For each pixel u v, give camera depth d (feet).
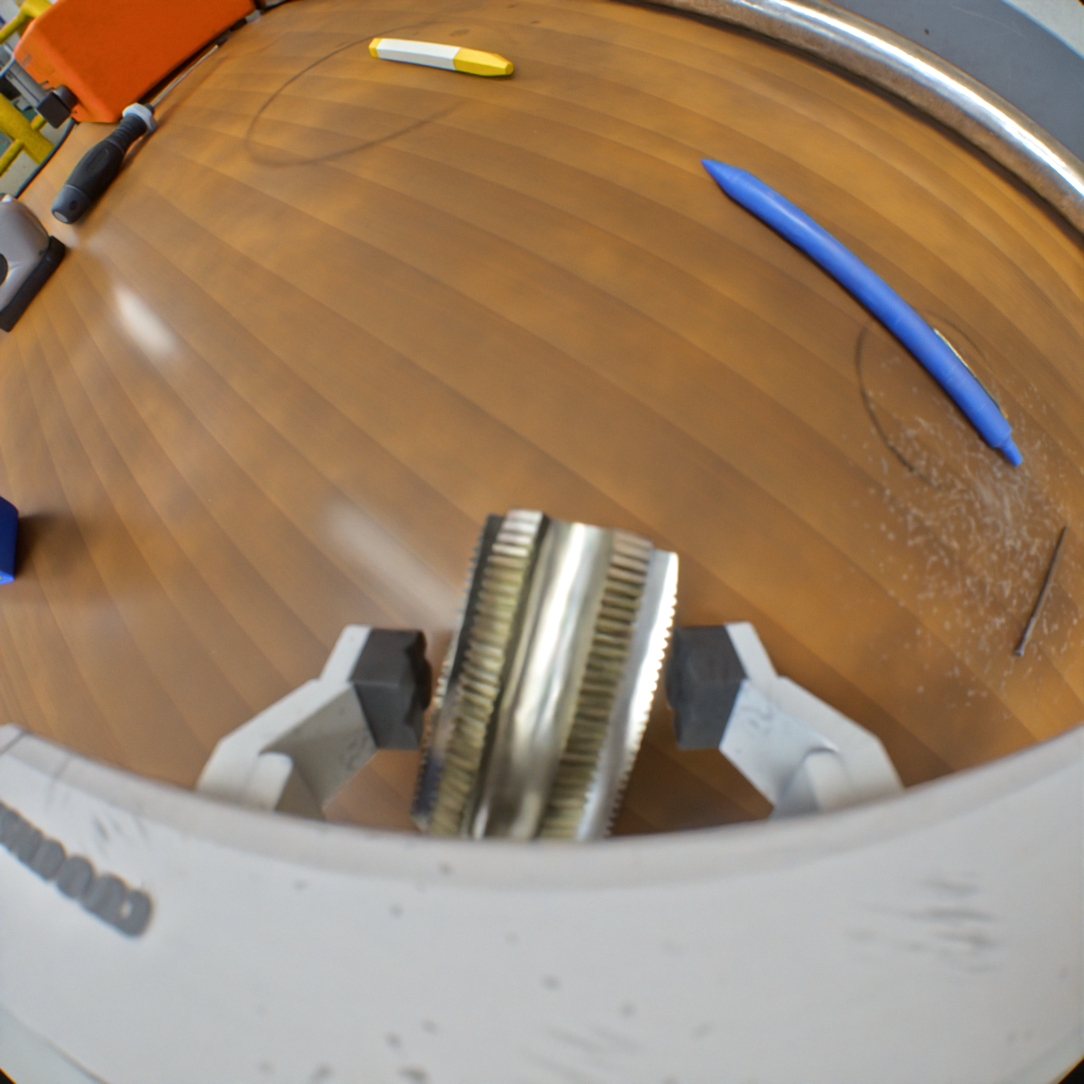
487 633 0.261
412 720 0.269
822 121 0.458
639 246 0.437
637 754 0.354
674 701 0.295
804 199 0.432
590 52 0.527
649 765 0.351
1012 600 0.329
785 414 0.389
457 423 0.421
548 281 0.440
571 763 0.245
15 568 0.480
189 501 0.445
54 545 0.470
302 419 0.443
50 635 0.446
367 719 0.263
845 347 0.394
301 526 0.421
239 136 0.593
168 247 0.547
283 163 0.545
